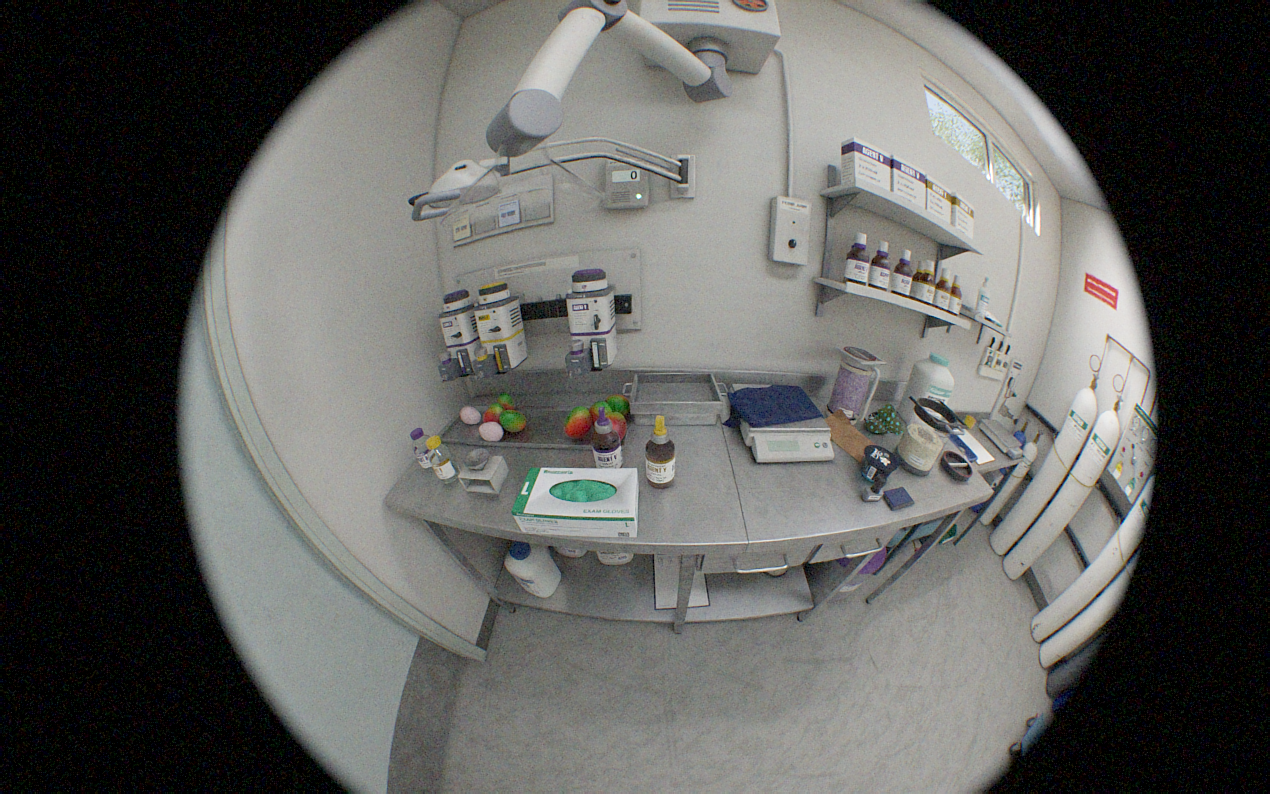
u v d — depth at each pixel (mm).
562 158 418
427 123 333
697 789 396
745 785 389
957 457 622
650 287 798
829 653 854
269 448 155
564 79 172
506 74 320
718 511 555
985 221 457
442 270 717
